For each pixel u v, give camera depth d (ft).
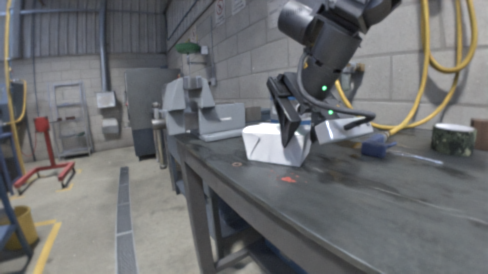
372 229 0.517
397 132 1.777
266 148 1.182
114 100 11.213
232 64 5.554
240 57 5.149
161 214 5.008
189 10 8.045
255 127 1.268
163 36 12.819
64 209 4.718
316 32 0.814
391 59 2.127
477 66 1.292
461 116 1.507
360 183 0.831
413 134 1.639
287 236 0.714
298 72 0.803
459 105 1.518
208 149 1.562
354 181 0.858
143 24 12.223
